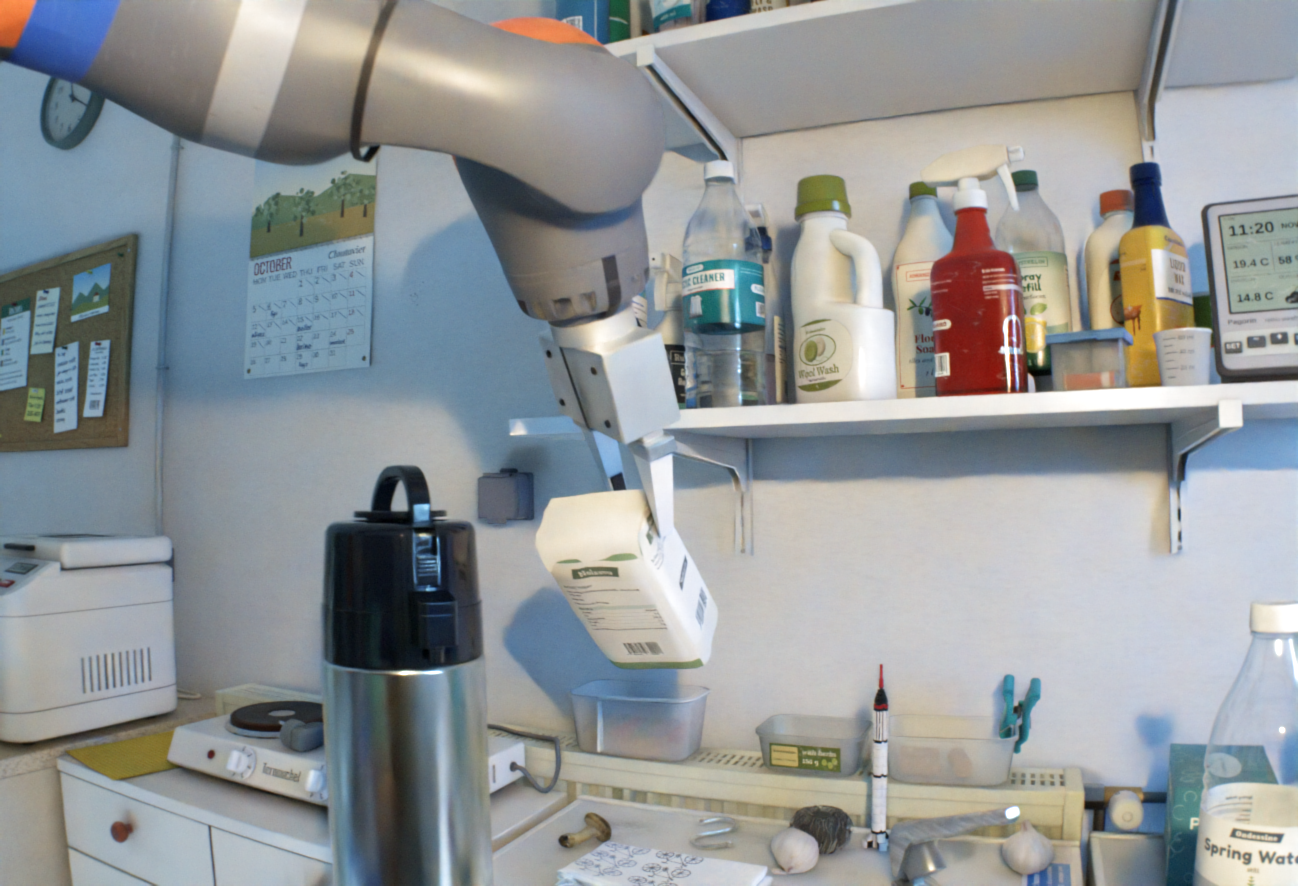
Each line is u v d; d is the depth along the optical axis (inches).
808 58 36.55
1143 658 37.18
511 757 43.72
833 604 43.32
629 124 20.57
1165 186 37.72
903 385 38.88
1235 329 28.38
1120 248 32.41
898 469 42.40
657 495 25.72
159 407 63.69
